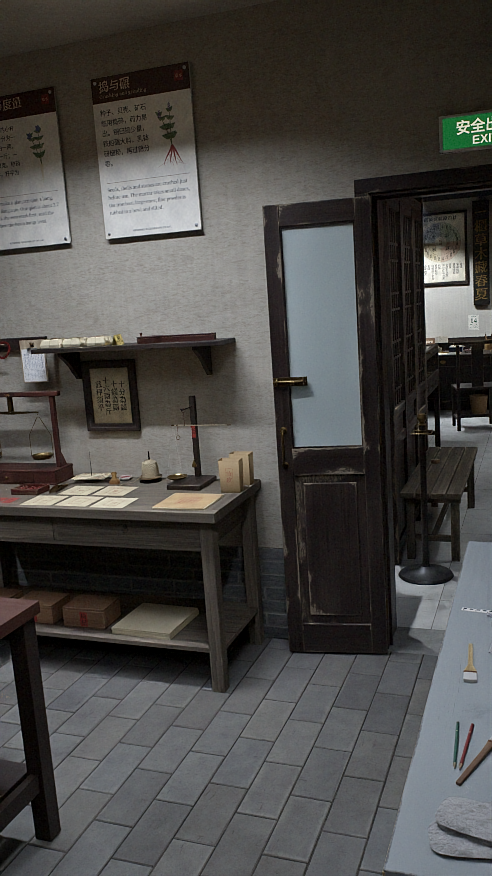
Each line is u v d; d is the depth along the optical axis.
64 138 3.759
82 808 2.685
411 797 1.439
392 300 4.698
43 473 3.940
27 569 4.354
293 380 3.456
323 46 3.271
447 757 1.553
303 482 3.567
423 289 5.828
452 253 10.095
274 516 3.773
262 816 2.582
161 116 3.542
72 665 3.765
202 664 3.683
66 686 3.560
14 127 3.807
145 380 3.867
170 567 4.034
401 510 5.015
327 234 3.332
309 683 3.439
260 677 3.518
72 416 4.053
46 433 4.130
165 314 3.759
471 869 1.253
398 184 3.264
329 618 3.671
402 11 3.141
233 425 3.752
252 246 3.546
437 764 1.533
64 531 3.519
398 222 4.833
